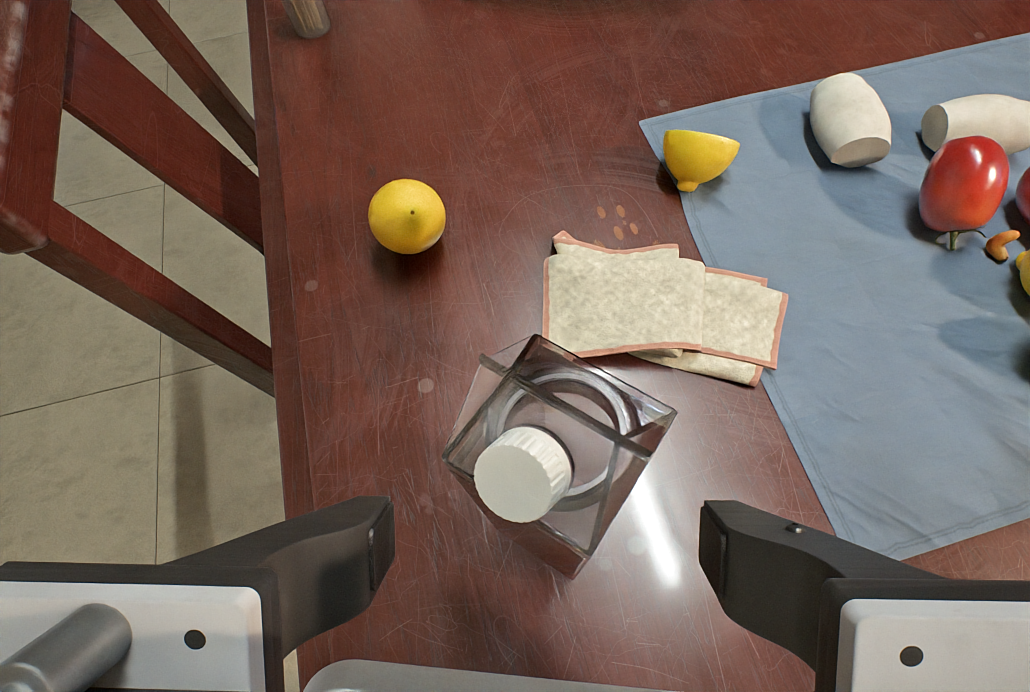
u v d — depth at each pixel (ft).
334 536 0.413
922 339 1.434
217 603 0.253
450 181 1.745
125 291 1.437
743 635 1.159
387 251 1.636
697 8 2.068
